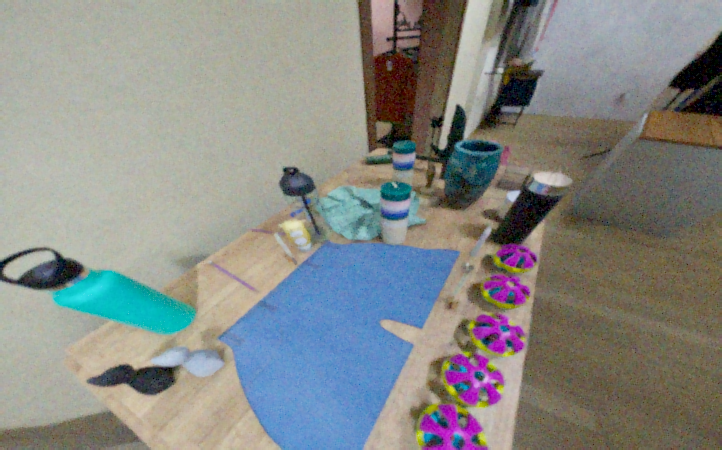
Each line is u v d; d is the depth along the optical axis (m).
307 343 0.427
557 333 1.214
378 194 0.745
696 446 0.878
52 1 0.333
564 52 3.394
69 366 0.434
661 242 1.679
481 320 0.392
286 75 0.679
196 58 0.493
